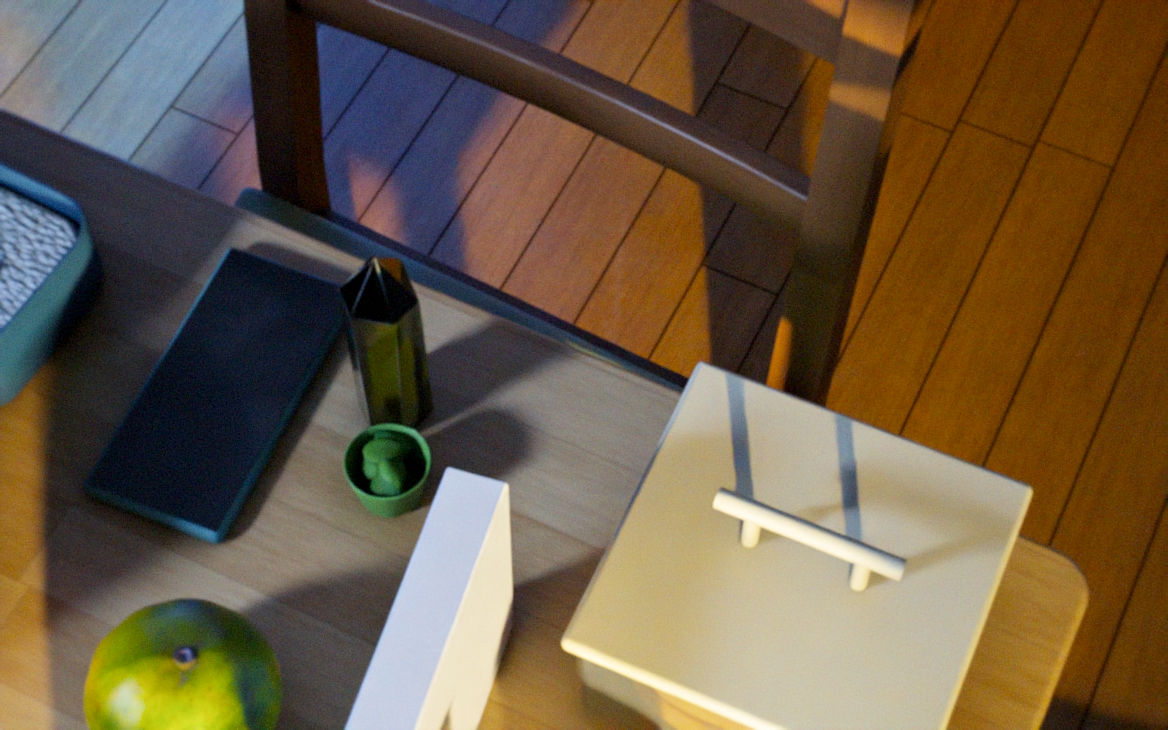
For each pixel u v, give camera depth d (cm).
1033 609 92.1
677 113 118.3
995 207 192.2
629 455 96.1
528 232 189.9
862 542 82.0
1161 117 198.4
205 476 94.1
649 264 188.1
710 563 84.4
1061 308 186.1
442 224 190.2
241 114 196.9
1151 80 201.0
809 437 87.7
